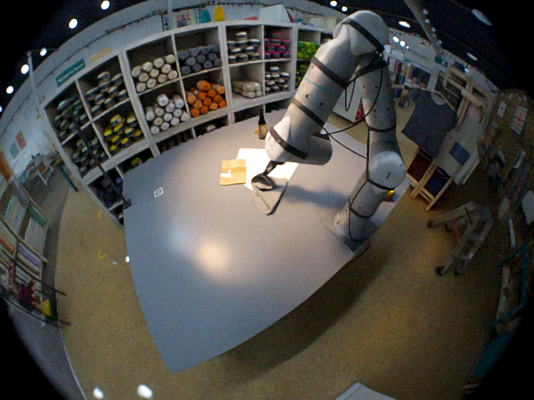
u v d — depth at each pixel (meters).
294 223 0.780
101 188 1.082
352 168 1.021
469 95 0.631
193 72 1.016
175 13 3.374
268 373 0.847
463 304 0.824
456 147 1.025
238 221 0.790
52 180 2.412
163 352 0.407
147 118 0.979
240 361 0.909
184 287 0.590
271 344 1.003
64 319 0.683
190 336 0.468
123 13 2.082
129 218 0.791
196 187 0.928
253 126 1.349
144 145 1.115
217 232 0.753
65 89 0.444
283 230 0.759
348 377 0.755
